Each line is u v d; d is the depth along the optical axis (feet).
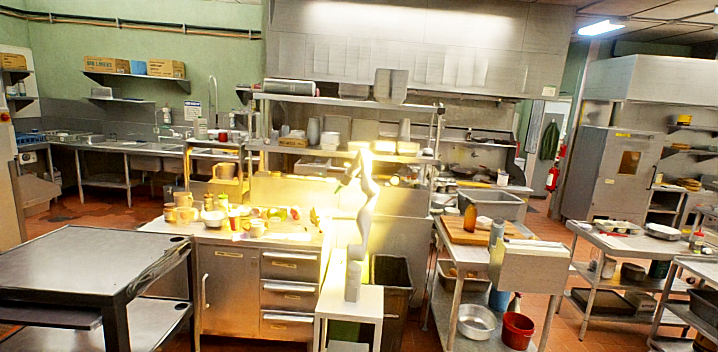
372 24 12.534
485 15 12.395
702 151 17.575
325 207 8.889
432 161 8.631
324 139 8.648
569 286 12.134
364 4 12.377
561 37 12.528
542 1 12.034
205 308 7.355
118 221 14.566
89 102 17.140
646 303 9.423
